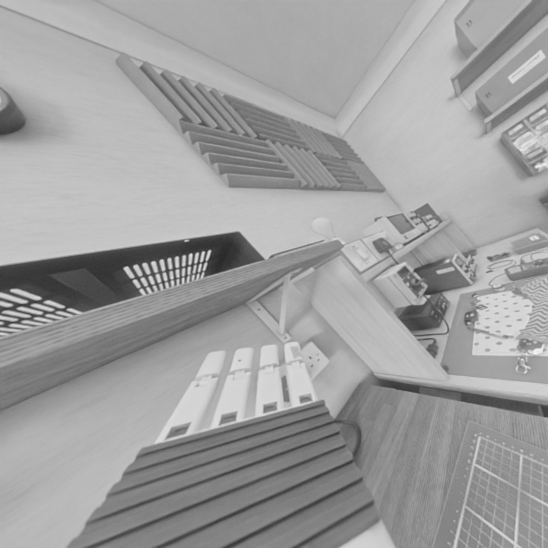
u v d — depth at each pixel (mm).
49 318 213
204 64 759
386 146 1360
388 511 248
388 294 409
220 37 715
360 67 1090
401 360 445
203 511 52
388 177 1464
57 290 170
